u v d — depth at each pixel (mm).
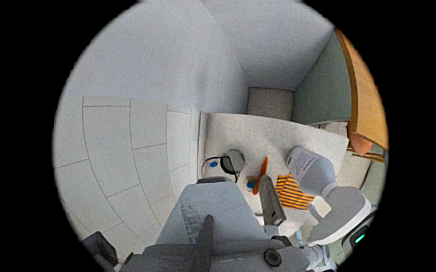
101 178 83
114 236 73
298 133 227
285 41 223
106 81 60
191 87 266
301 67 368
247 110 1101
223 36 290
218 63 348
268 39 257
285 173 269
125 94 107
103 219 65
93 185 64
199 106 333
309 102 439
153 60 123
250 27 206
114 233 77
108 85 68
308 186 108
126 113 119
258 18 138
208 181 72
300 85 566
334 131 574
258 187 303
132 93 119
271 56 394
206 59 272
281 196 281
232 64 479
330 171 79
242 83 756
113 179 108
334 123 557
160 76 160
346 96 110
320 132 185
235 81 592
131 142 143
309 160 132
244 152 332
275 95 884
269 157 290
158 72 151
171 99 217
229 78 494
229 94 551
